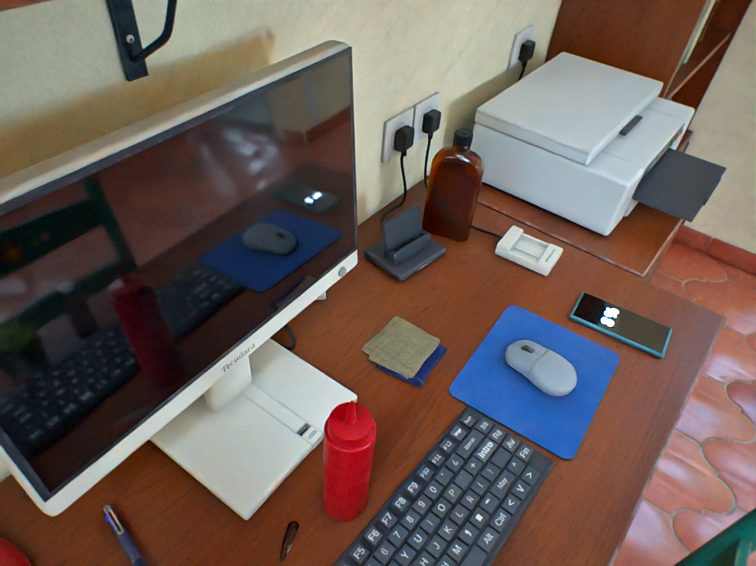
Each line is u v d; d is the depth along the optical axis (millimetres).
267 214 637
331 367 849
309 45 772
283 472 705
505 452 743
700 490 1561
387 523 667
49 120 543
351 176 745
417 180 1229
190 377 638
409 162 1161
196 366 639
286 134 612
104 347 524
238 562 643
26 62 504
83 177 444
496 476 724
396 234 1000
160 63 607
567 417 804
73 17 517
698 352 912
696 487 1566
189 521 673
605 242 1106
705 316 973
